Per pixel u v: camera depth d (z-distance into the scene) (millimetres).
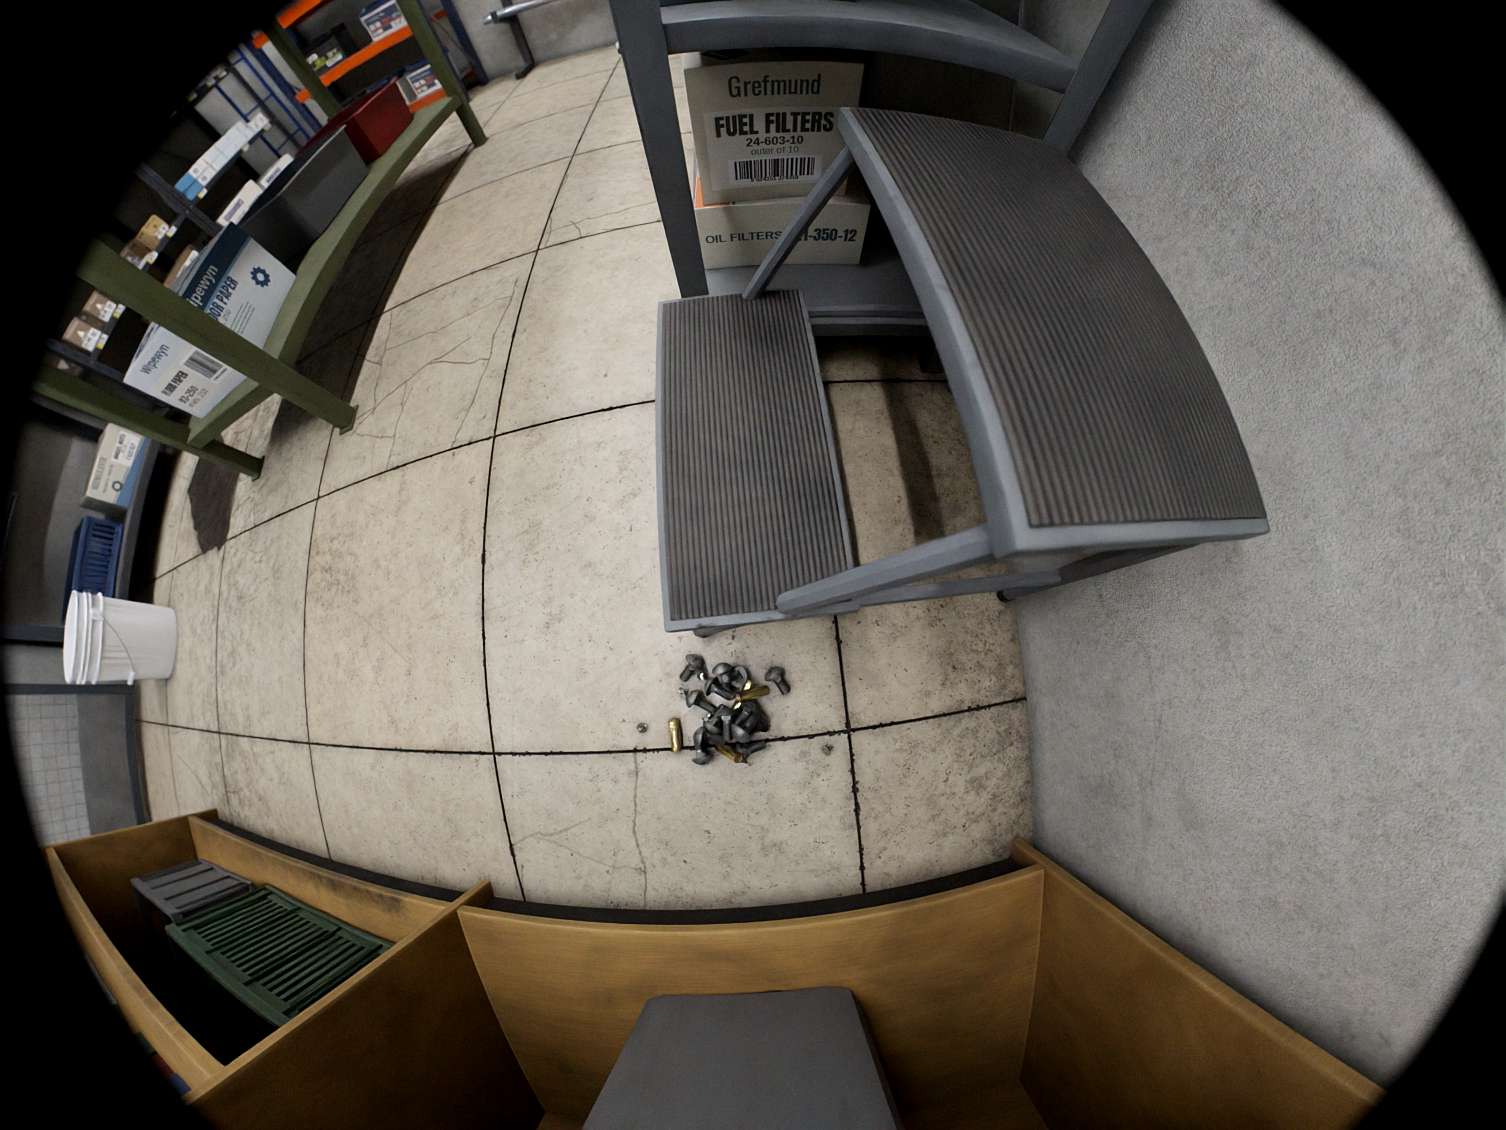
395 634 574
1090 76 137
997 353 158
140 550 575
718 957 432
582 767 556
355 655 566
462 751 553
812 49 240
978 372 159
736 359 401
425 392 641
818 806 556
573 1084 380
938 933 440
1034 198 182
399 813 530
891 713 576
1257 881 174
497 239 708
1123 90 141
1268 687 196
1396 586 95
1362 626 120
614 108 824
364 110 369
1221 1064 114
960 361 163
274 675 551
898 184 177
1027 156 193
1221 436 158
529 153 782
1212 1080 112
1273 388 159
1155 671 325
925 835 551
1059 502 148
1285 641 182
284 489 611
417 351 657
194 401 341
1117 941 289
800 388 397
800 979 429
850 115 196
